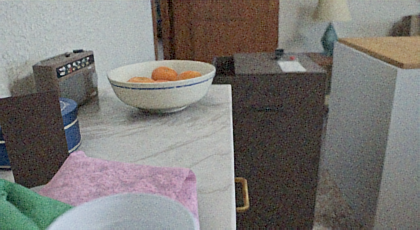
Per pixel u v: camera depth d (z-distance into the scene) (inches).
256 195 54.29
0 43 25.68
